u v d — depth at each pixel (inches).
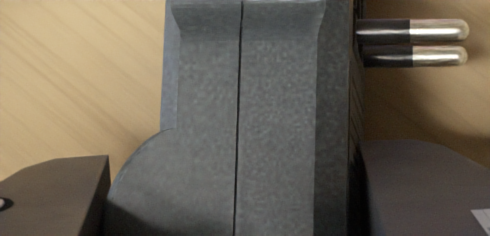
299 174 8.22
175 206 8.30
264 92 8.36
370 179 8.33
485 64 10.15
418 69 10.23
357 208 9.19
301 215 8.16
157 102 10.51
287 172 8.23
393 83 10.24
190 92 8.44
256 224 8.20
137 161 8.40
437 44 10.24
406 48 9.58
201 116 8.39
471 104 10.11
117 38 10.67
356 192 9.11
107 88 10.60
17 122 10.66
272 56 8.40
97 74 10.64
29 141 10.62
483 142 10.03
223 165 8.31
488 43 10.18
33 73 10.73
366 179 8.59
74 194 8.38
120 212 8.35
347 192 8.37
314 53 8.36
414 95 10.19
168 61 8.53
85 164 9.03
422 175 8.37
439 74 10.19
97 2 10.76
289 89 8.34
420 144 9.06
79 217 7.92
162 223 8.29
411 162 8.65
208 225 8.24
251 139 8.31
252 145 8.30
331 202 8.22
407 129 10.15
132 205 8.35
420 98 10.18
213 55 8.46
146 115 10.50
